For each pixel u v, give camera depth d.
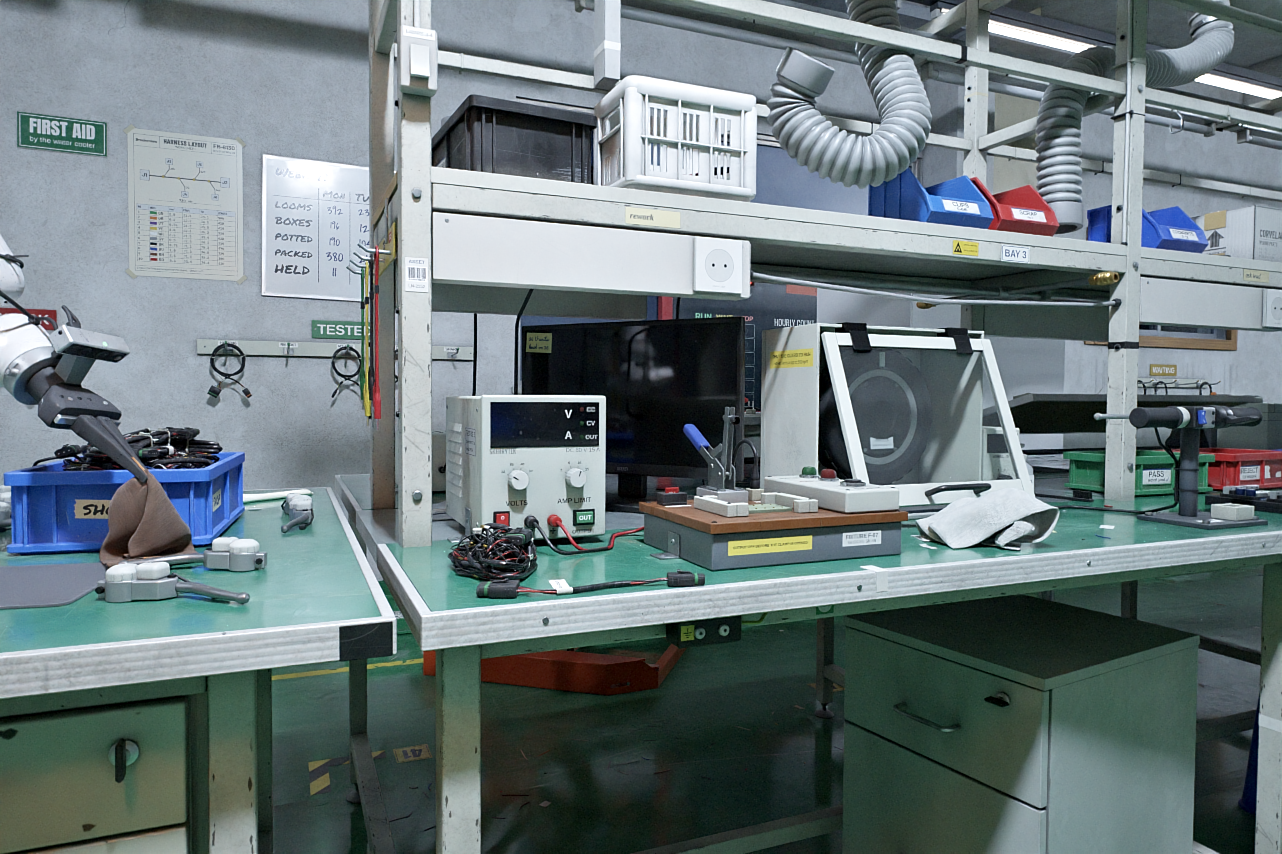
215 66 3.438
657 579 0.885
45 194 3.222
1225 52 1.984
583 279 1.186
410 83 1.058
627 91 1.219
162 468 1.135
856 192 4.792
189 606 0.789
